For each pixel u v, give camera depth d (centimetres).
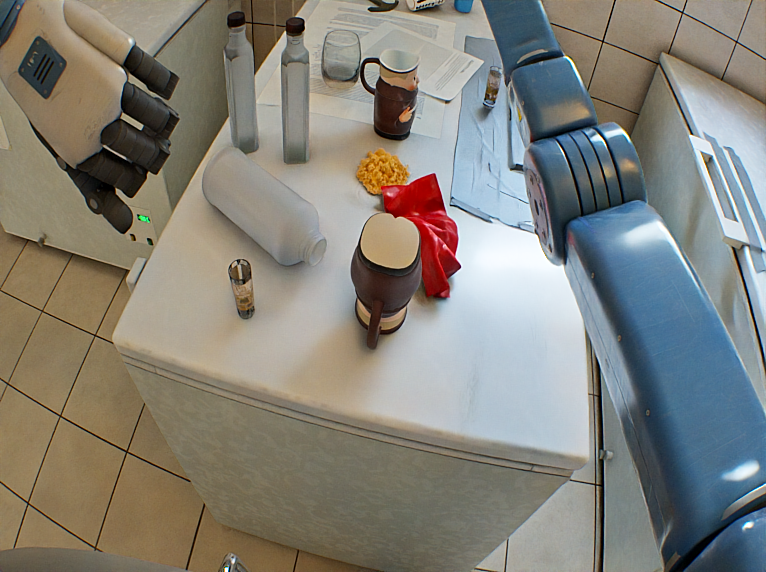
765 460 22.7
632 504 119.3
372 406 61.9
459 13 128.8
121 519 124.4
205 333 65.1
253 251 73.9
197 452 85.7
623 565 113.9
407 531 91.8
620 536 120.8
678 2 129.7
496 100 103.8
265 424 69.3
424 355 66.8
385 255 58.0
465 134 95.1
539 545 134.2
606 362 37.3
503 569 129.7
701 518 22.7
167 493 131.8
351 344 66.7
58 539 115.9
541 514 139.9
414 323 69.5
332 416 62.5
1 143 135.7
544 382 66.0
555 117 48.4
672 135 131.1
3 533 111.3
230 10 151.7
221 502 106.8
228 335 65.4
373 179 83.4
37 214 159.0
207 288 69.2
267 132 90.1
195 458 88.5
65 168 39.0
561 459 60.4
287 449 74.0
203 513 130.4
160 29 114.7
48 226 162.6
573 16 144.9
